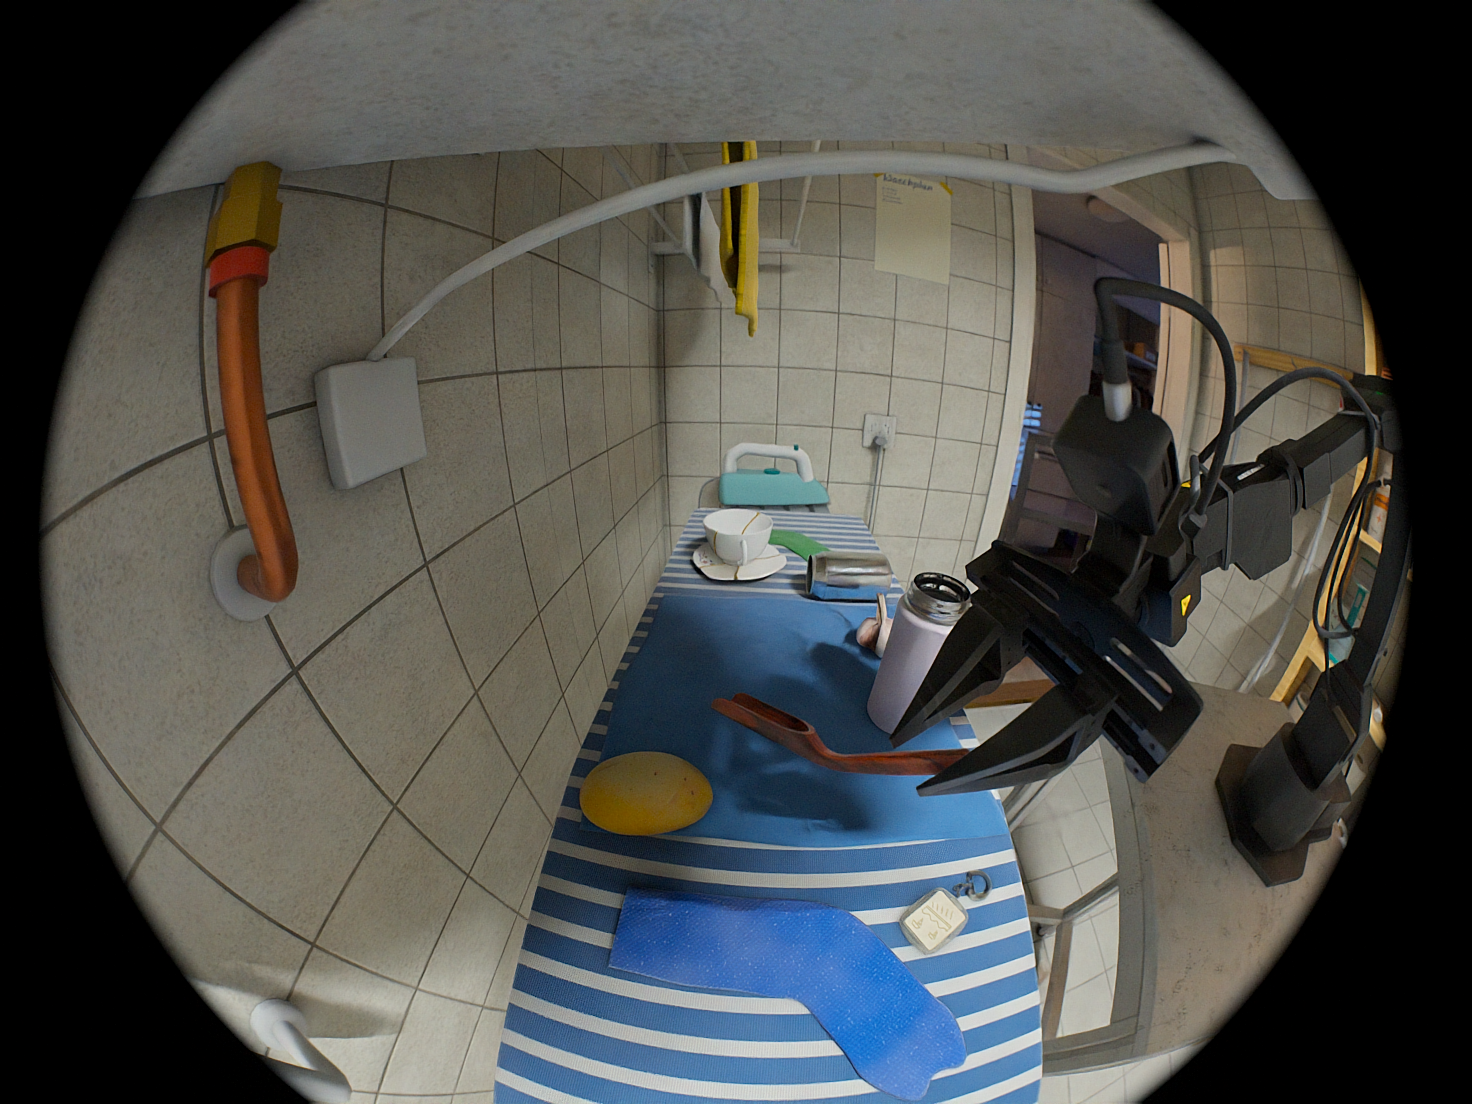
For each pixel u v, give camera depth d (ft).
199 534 0.264
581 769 0.952
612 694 1.228
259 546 0.293
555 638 1.721
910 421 3.135
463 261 0.851
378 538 0.740
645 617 1.637
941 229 2.364
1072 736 0.370
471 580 1.128
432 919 0.660
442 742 0.931
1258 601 1.541
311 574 0.540
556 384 1.575
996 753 0.398
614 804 0.714
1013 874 0.589
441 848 0.814
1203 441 2.349
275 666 0.427
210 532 0.289
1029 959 0.379
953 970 0.423
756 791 0.914
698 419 3.332
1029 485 8.060
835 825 0.809
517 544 1.398
